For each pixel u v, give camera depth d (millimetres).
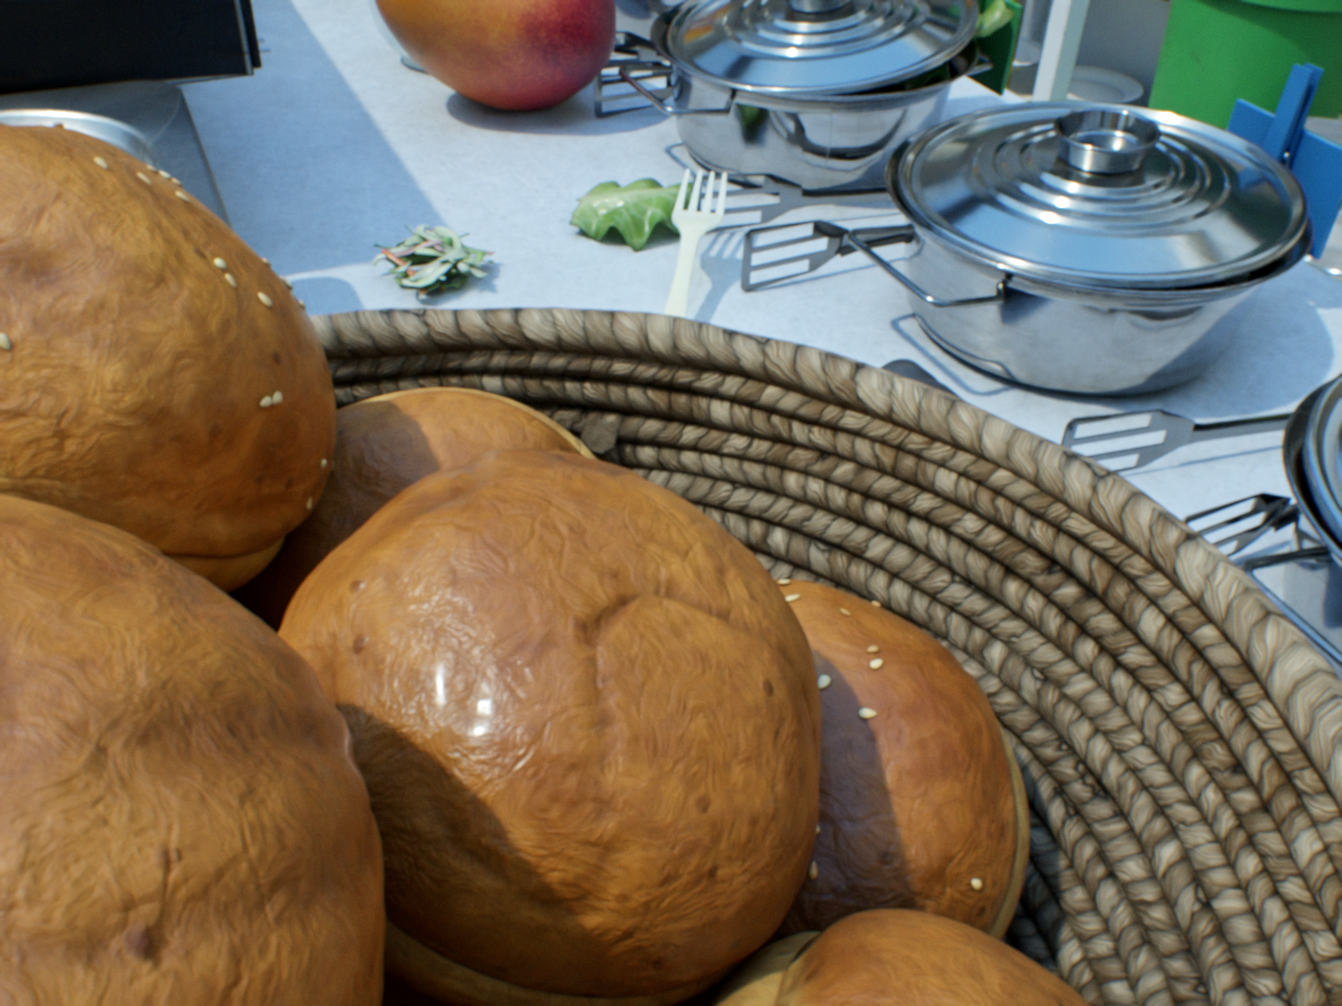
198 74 556
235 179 700
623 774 182
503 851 177
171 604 138
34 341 201
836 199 674
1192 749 270
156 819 117
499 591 190
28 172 213
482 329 330
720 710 195
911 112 677
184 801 120
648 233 646
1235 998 243
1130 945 267
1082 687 296
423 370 336
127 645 128
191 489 223
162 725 124
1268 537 482
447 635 186
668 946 189
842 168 686
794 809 201
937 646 276
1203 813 263
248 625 146
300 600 206
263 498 240
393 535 201
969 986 188
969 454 313
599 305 604
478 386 338
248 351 227
